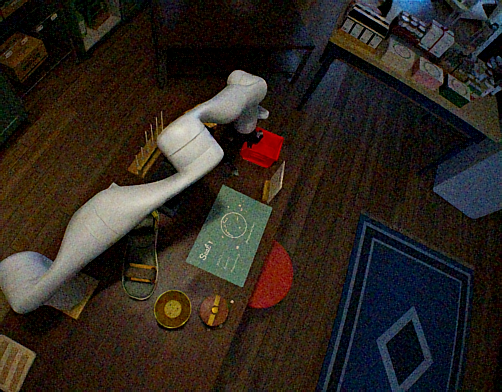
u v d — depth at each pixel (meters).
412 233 2.266
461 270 2.238
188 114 0.506
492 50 3.322
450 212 2.454
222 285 0.901
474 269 2.278
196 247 0.926
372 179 2.384
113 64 2.253
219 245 0.945
